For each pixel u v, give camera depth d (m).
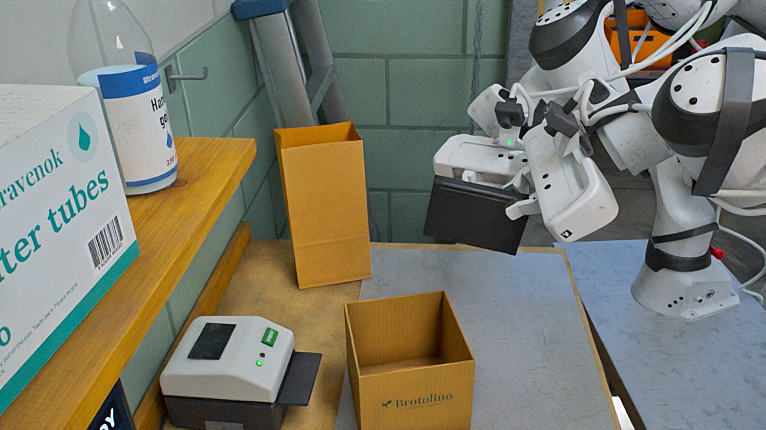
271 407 0.918
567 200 0.680
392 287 1.273
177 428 0.972
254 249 1.411
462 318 1.185
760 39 0.624
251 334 0.960
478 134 1.915
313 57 1.728
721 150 0.538
